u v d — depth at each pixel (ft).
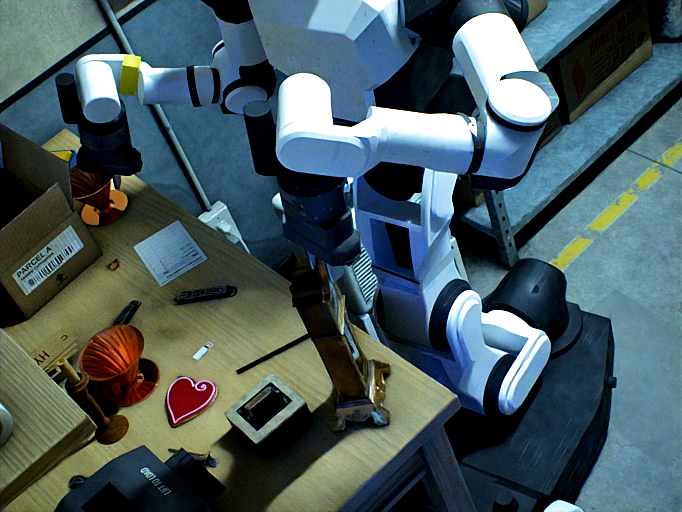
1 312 7.022
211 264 6.799
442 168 4.555
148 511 5.148
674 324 9.135
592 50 10.137
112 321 6.697
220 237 6.940
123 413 6.183
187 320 6.534
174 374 6.277
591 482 8.379
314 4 5.449
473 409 8.031
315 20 5.454
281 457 5.699
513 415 8.296
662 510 8.072
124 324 6.239
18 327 6.885
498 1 5.073
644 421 8.606
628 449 8.481
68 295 6.959
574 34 9.161
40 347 6.592
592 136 10.244
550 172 10.077
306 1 5.474
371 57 5.450
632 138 10.701
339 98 5.886
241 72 6.591
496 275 10.003
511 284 8.338
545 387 8.386
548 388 8.373
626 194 10.236
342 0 5.355
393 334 7.269
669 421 8.547
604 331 8.584
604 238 9.955
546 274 8.356
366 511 5.774
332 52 5.533
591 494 8.312
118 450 6.015
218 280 6.689
